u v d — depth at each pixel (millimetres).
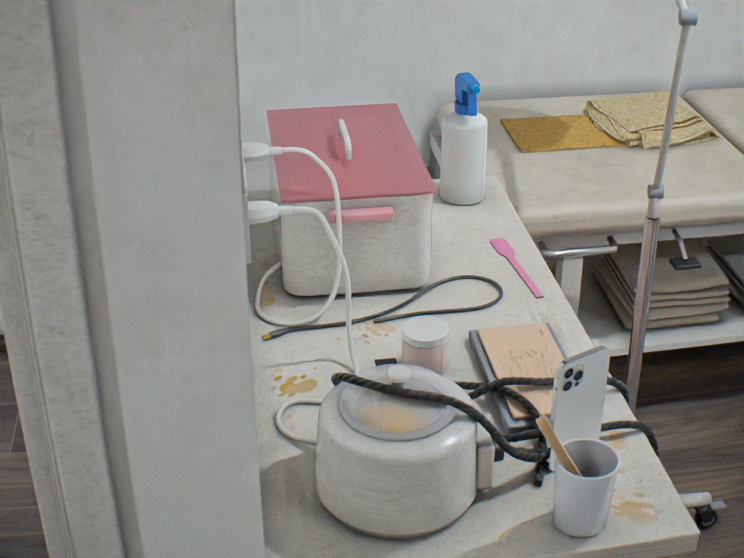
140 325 790
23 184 722
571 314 1498
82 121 724
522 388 1306
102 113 724
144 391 812
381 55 2762
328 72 2760
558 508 1099
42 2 677
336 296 1547
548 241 2314
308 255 1505
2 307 908
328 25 2712
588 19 2803
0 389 2776
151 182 748
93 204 748
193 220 763
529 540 1096
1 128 717
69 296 759
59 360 778
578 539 1095
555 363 1353
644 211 2270
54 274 751
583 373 1158
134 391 811
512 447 1151
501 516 1131
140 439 829
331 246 1504
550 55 2827
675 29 2848
